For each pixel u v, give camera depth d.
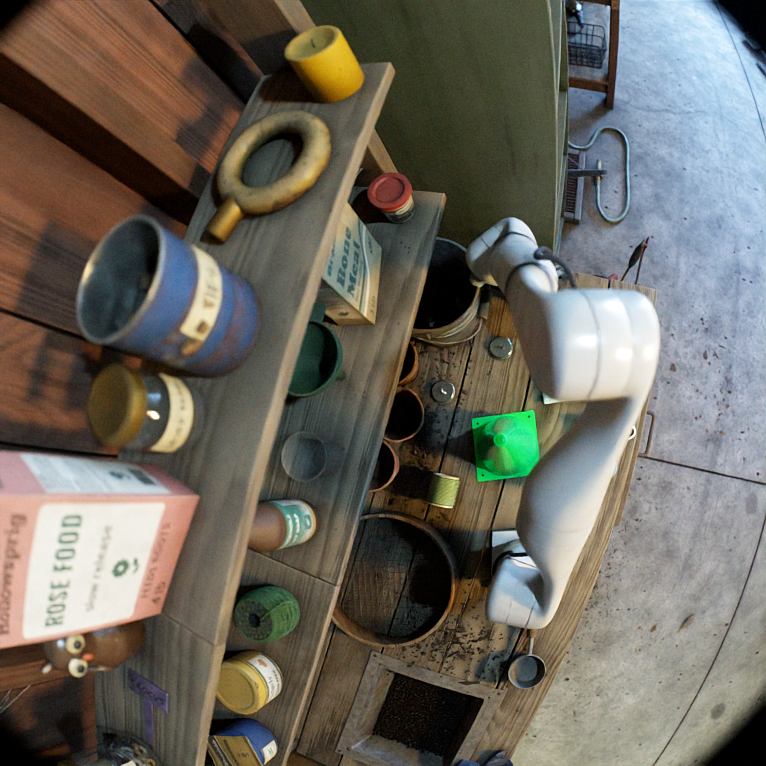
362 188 0.760
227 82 0.558
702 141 1.639
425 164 0.801
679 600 1.374
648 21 1.825
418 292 0.691
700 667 1.250
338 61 0.385
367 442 0.672
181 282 0.305
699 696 1.206
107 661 0.334
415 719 0.917
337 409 0.697
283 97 0.468
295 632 0.649
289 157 0.441
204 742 0.359
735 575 1.299
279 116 0.423
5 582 0.212
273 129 0.433
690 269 1.600
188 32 0.447
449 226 1.036
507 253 0.512
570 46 1.598
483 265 0.609
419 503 0.967
